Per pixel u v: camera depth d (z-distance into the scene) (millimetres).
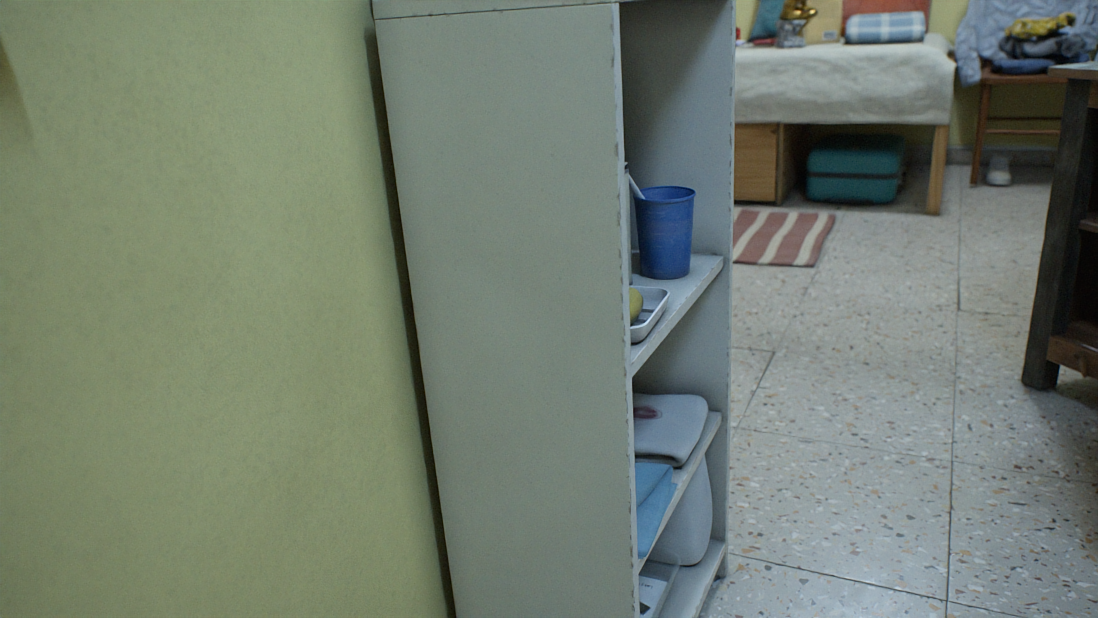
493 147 708
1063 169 1564
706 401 1145
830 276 2470
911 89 2896
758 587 1215
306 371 707
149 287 556
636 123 1044
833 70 3009
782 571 1245
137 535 567
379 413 809
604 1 620
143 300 553
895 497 1401
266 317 658
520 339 769
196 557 616
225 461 633
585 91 653
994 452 1509
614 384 742
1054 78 3076
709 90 989
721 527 1210
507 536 870
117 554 553
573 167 682
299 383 700
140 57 531
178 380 586
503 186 717
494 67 680
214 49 584
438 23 688
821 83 3028
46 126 480
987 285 2310
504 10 659
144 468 567
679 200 940
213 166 595
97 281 520
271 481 681
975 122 3702
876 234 2840
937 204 2995
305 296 696
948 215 3002
